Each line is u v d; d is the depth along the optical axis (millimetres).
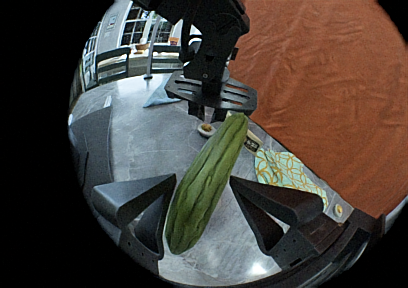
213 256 83
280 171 267
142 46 873
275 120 416
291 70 337
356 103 224
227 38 66
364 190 208
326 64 258
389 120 137
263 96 420
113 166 102
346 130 264
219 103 154
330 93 276
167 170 185
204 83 133
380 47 91
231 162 96
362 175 226
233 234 135
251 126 445
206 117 379
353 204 238
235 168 267
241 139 112
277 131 426
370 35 100
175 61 840
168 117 300
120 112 202
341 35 185
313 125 335
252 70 426
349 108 244
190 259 60
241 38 411
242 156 308
